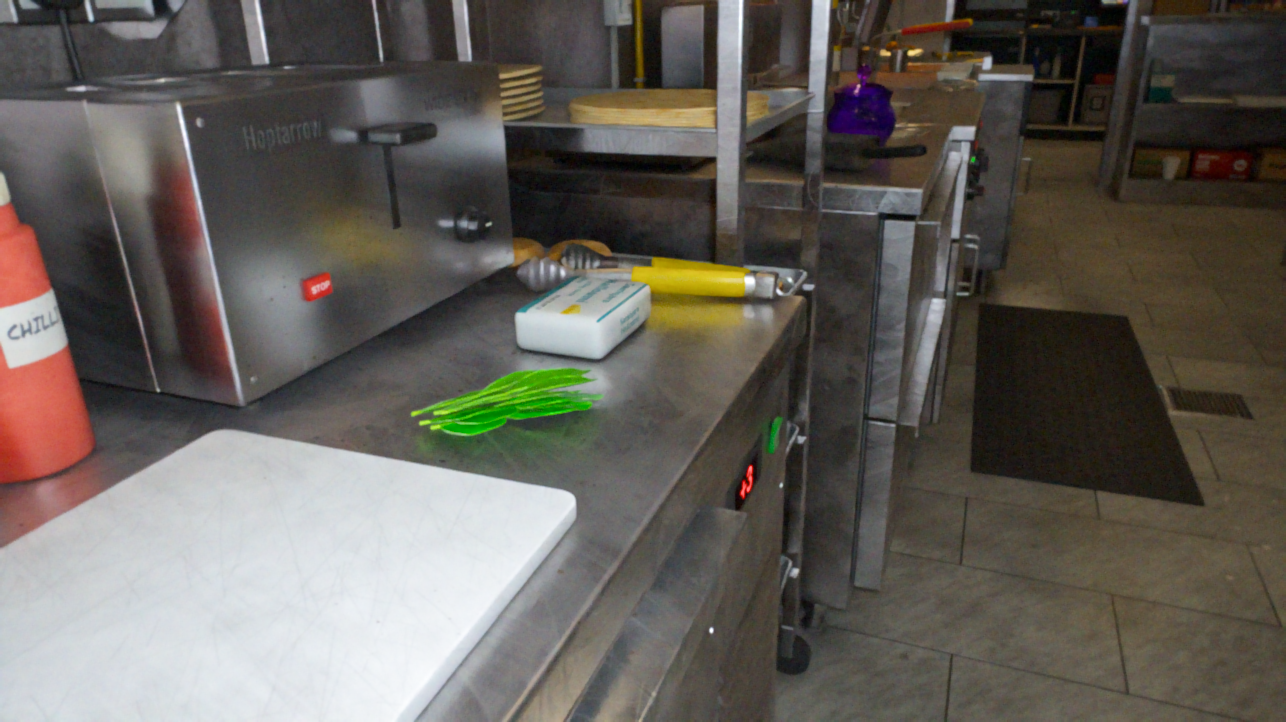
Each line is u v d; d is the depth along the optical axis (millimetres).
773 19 2650
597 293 731
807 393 1385
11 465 517
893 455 1461
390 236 705
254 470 508
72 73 856
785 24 3106
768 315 777
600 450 547
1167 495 2142
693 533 556
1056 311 3410
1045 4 7671
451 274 793
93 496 507
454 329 760
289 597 397
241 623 381
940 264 2050
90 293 597
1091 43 7248
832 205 1343
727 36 808
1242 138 5220
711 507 584
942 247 2034
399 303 726
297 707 334
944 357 2130
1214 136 5269
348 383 654
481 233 795
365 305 686
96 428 591
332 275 647
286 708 333
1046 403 2640
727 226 874
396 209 706
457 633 372
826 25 1179
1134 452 2346
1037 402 2648
